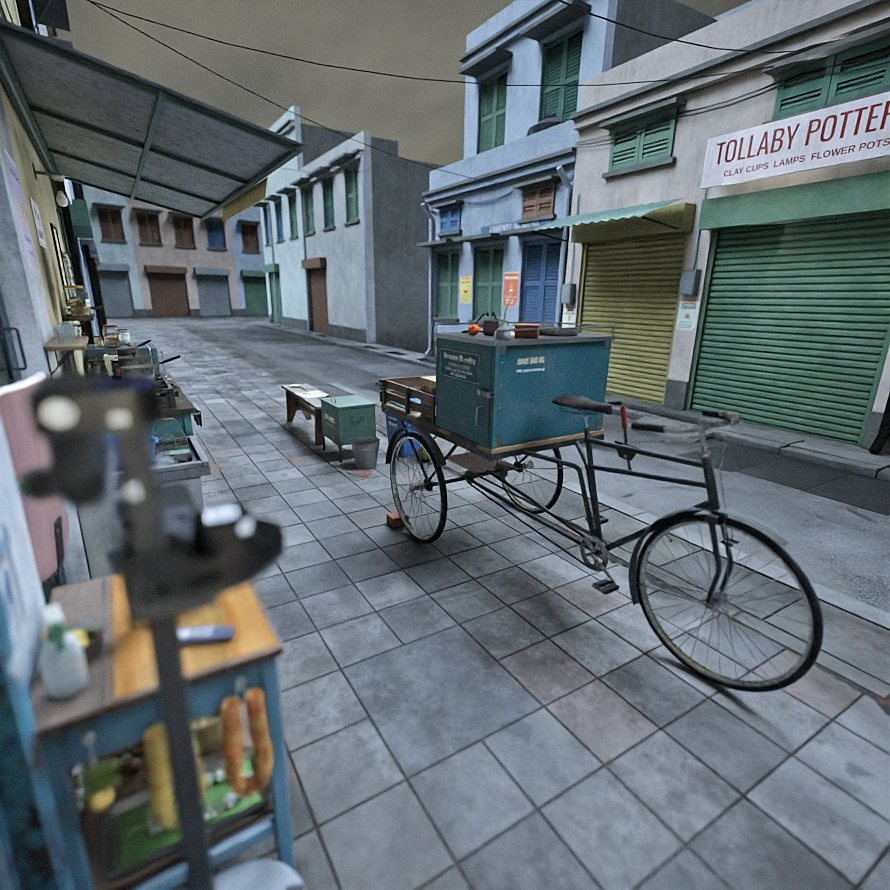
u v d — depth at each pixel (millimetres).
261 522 896
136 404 638
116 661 1143
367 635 2404
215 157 3131
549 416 2760
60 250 4151
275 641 1215
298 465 4729
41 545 1827
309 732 1878
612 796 1660
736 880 1439
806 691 2121
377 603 2651
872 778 1752
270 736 1255
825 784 1724
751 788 1706
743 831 1568
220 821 1324
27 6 4331
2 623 803
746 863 1482
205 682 1139
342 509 3787
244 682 1189
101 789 1042
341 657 2257
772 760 1805
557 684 2124
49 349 2316
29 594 1333
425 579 2879
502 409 2575
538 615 2574
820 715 2002
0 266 2138
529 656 2284
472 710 1984
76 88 2471
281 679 2129
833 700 2079
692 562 3120
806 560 3169
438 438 5683
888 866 1489
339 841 1513
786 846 1531
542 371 2653
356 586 2803
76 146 3544
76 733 1025
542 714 1971
